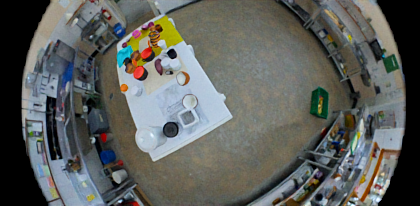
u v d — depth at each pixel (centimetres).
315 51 191.4
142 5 222.5
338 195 50.0
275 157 156.7
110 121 166.4
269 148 159.5
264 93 173.4
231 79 177.1
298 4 195.2
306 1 163.0
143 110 81.4
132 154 157.4
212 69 179.9
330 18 111.2
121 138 161.6
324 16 123.1
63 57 67.4
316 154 122.8
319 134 160.3
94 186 64.6
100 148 153.8
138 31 87.6
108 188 114.8
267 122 166.1
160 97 82.9
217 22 198.0
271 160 156.1
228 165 156.3
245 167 155.3
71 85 86.2
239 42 189.0
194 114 60.3
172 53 78.0
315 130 161.9
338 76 182.1
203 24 197.2
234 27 195.6
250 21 199.7
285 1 196.4
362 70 91.4
